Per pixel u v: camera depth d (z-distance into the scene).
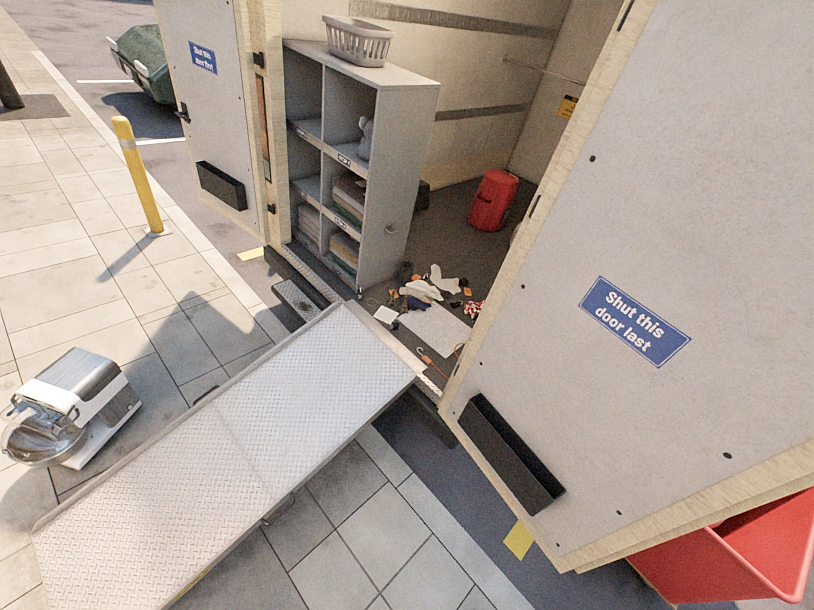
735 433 0.758
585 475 1.122
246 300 2.924
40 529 1.649
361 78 1.574
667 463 0.897
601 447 1.044
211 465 1.753
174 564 1.536
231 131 2.128
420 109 1.751
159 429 2.075
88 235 3.174
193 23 1.868
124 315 2.612
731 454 0.775
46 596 1.505
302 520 1.866
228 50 1.814
